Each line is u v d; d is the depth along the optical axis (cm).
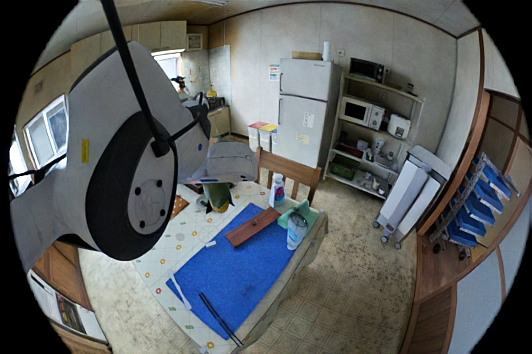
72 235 8.0
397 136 134.7
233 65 237.1
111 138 6.7
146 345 50.4
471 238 79.5
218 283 47.9
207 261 54.3
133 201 7.7
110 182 6.3
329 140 199.3
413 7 46.1
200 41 212.7
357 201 180.8
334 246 135.0
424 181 83.8
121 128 7.2
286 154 197.8
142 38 112.7
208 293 44.4
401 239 118.6
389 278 102.2
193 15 142.9
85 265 80.2
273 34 173.9
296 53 136.7
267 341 73.0
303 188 198.7
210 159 23.9
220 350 29.1
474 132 55.5
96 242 5.5
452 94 86.7
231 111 296.3
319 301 96.4
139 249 8.5
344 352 60.4
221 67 250.5
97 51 68.4
